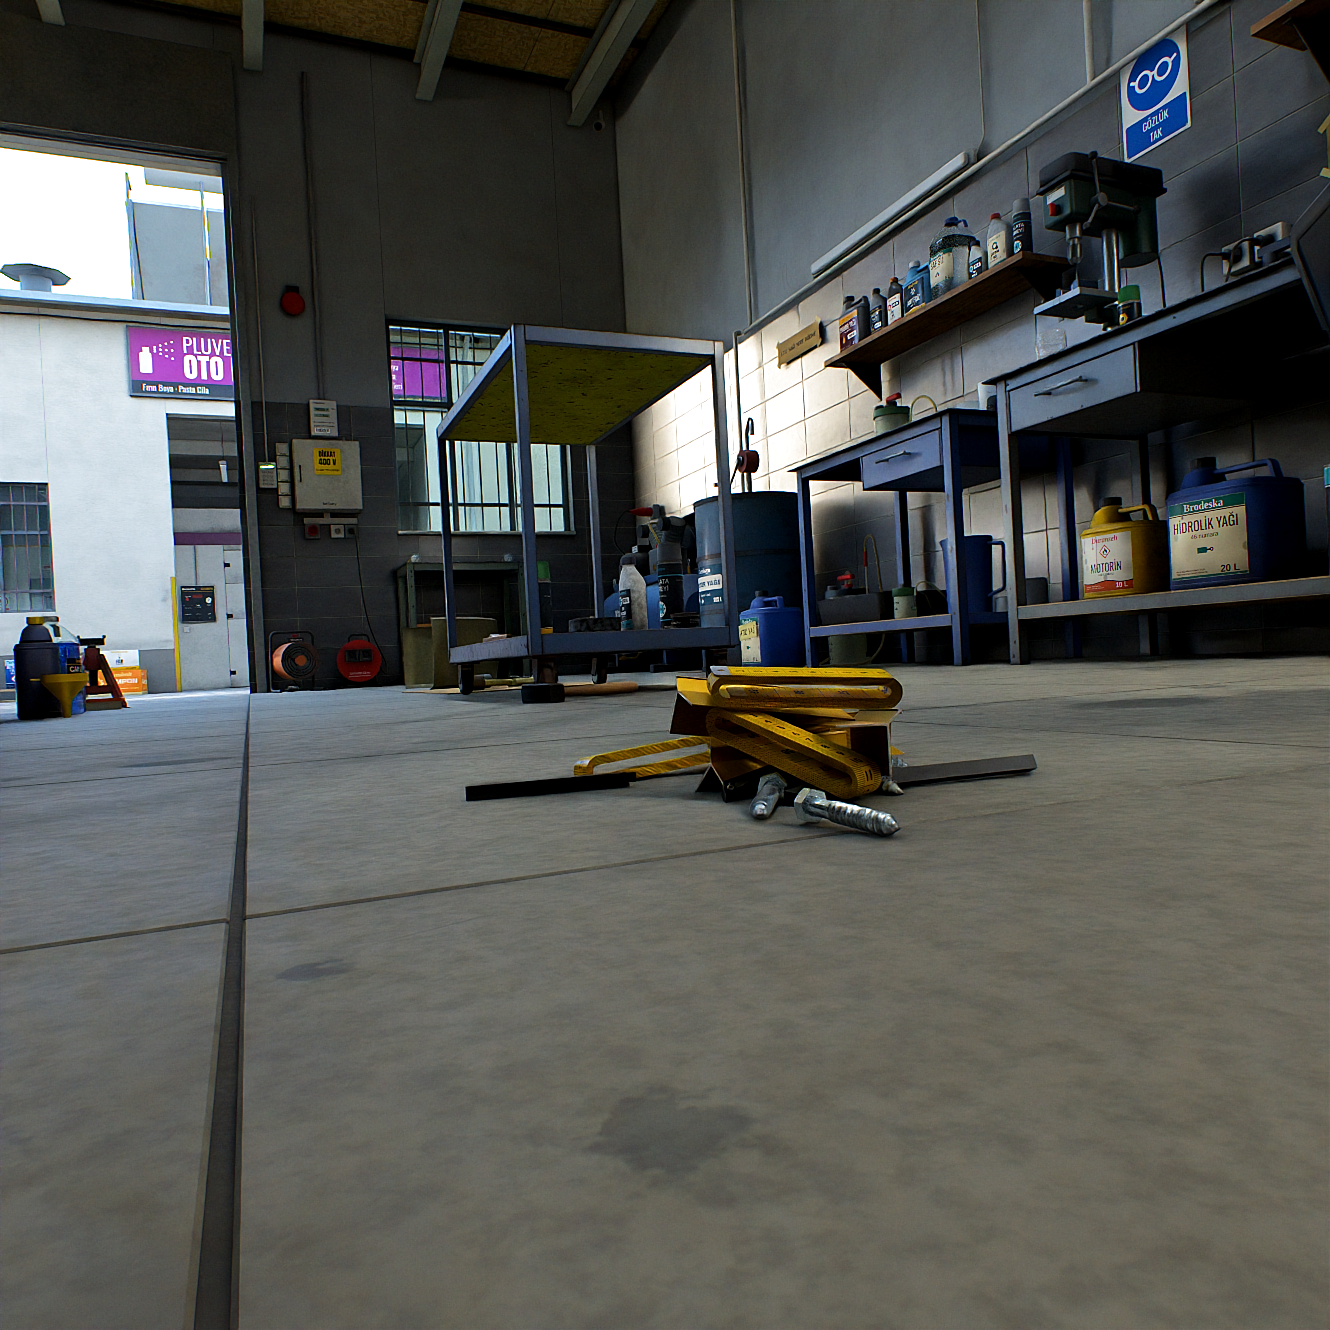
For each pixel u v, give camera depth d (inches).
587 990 8.72
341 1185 5.60
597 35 264.23
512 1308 4.44
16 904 13.60
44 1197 5.65
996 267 136.62
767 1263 4.67
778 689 21.44
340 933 11.12
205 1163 6.00
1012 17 146.27
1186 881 11.38
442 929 11.05
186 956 10.52
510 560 264.48
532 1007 8.36
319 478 253.73
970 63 154.92
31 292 443.45
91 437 465.88
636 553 256.88
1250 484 97.97
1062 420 111.93
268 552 254.65
